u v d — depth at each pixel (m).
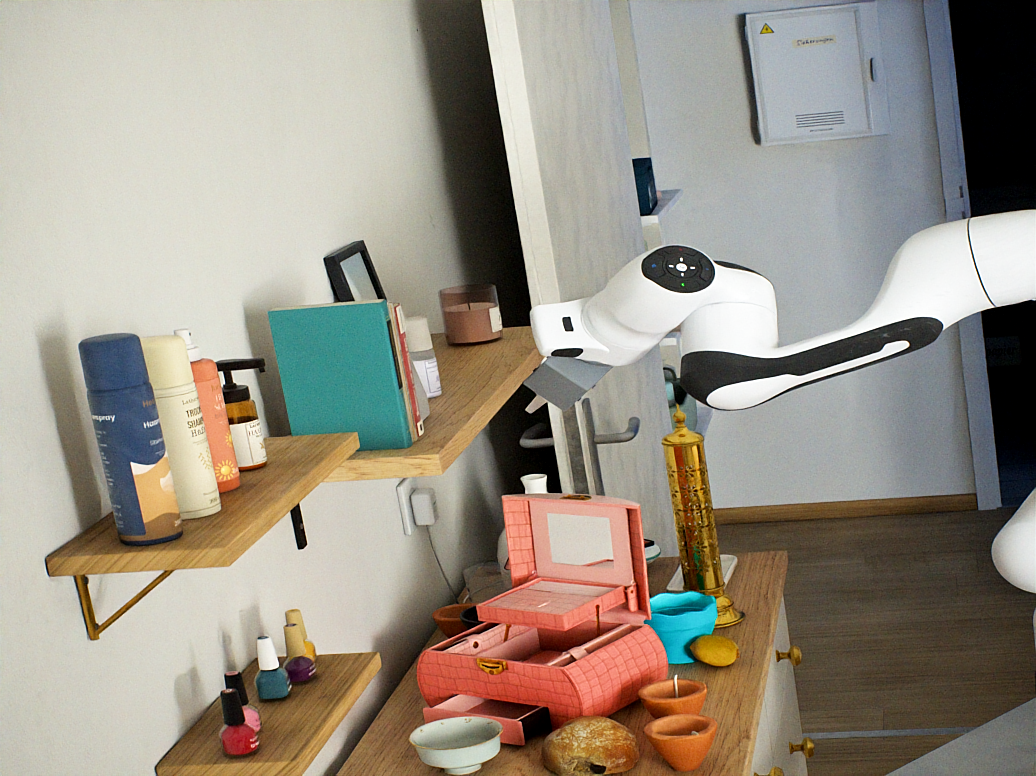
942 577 5.273
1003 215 2.058
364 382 2.200
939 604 5.059
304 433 2.227
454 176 3.339
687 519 2.678
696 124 5.691
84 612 1.756
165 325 2.022
